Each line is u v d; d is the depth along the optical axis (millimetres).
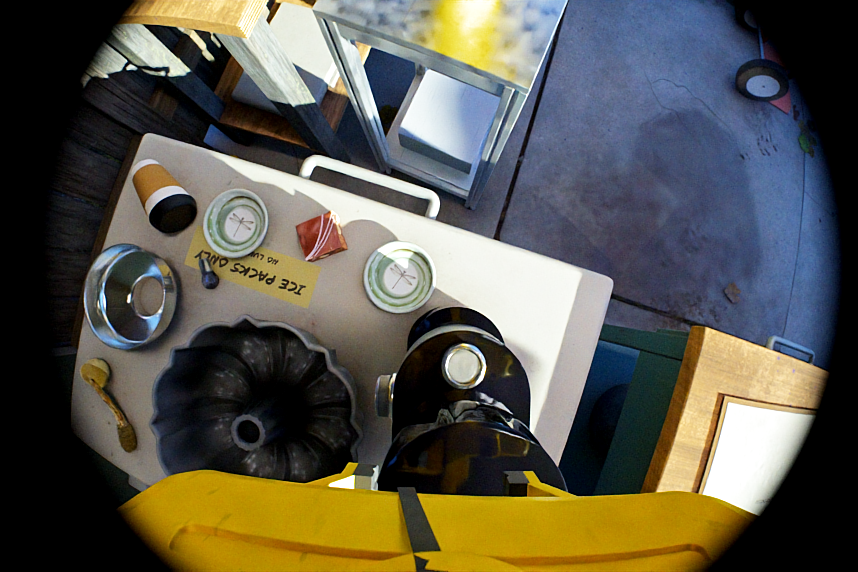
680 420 415
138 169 441
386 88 1379
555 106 1382
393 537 91
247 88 1087
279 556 80
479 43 538
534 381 475
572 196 1354
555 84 1390
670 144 1377
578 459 970
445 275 485
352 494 114
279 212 489
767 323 1325
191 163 494
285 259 484
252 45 609
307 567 77
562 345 480
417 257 474
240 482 113
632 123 1381
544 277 486
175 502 92
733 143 1383
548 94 1386
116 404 464
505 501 114
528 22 542
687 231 1350
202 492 102
